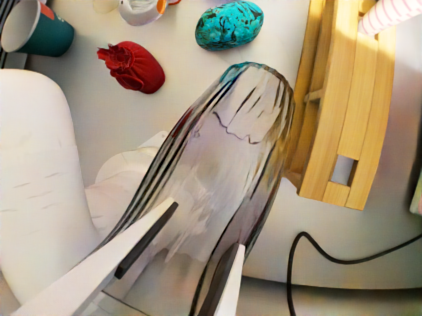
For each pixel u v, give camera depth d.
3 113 0.086
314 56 0.315
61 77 0.364
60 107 0.119
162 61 0.347
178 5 0.333
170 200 0.077
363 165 0.215
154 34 0.342
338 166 0.343
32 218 0.096
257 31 0.295
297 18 0.320
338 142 0.215
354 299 0.382
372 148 0.211
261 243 0.369
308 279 0.371
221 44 0.297
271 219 0.363
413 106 0.316
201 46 0.321
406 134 0.324
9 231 0.088
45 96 0.108
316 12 0.304
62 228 0.109
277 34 0.327
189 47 0.341
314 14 0.305
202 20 0.276
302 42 0.325
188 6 0.332
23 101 0.095
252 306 0.346
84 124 0.370
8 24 0.242
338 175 0.345
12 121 0.089
